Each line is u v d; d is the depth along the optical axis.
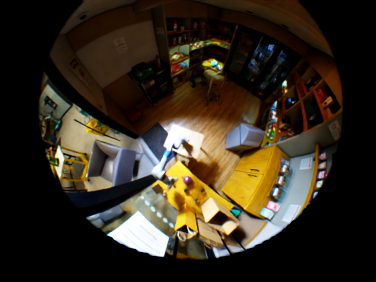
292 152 0.669
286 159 0.714
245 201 0.563
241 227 0.421
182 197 0.604
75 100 0.453
